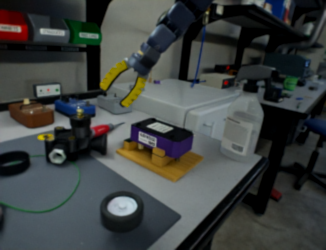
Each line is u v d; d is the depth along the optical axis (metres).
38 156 0.470
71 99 0.762
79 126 0.451
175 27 0.408
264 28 1.911
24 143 0.518
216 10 0.959
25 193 0.359
